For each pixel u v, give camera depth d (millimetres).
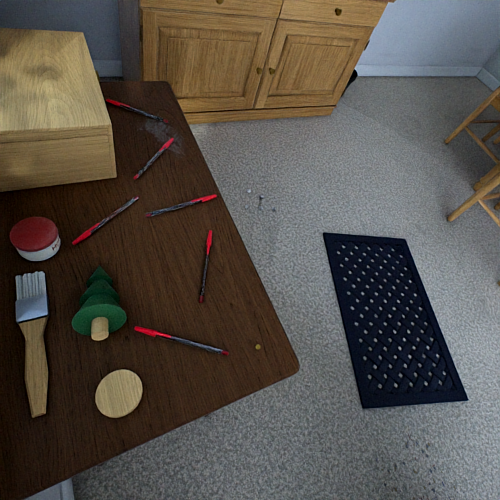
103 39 1761
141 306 559
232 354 552
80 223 616
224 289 615
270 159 1857
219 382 523
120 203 663
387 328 1421
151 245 628
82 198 647
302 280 1459
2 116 540
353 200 1840
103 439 446
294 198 1732
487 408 1338
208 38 1495
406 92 2780
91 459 431
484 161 2460
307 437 1111
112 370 494
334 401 1200
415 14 2475
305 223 1653
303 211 1696
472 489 1152
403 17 2452
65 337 503
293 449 1081
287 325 1321
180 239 652
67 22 1638
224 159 1764
